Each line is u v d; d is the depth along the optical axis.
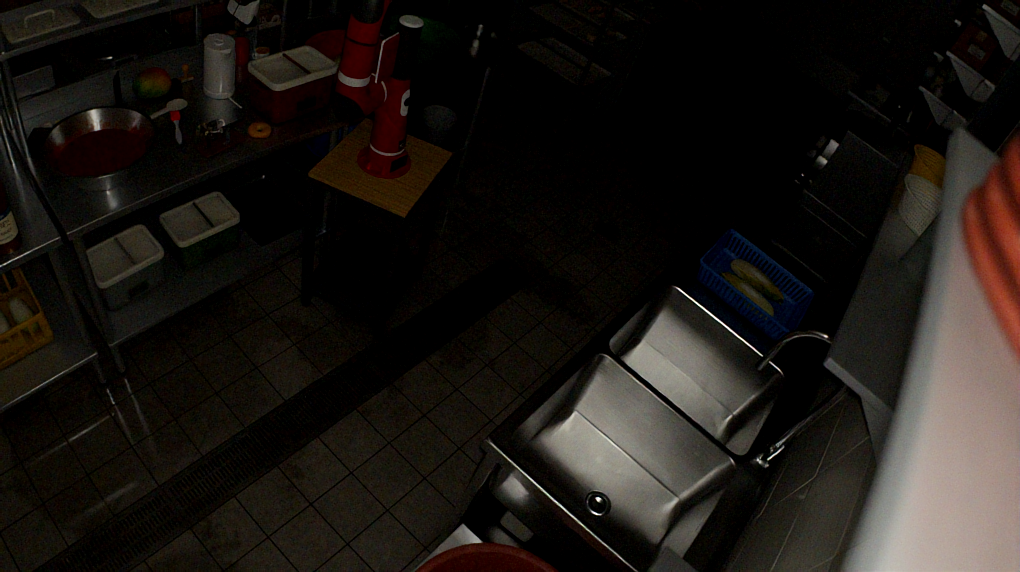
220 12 2.666
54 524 1.763
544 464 1.896
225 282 2.423
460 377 2.705
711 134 5.043
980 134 2.435
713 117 5.299
